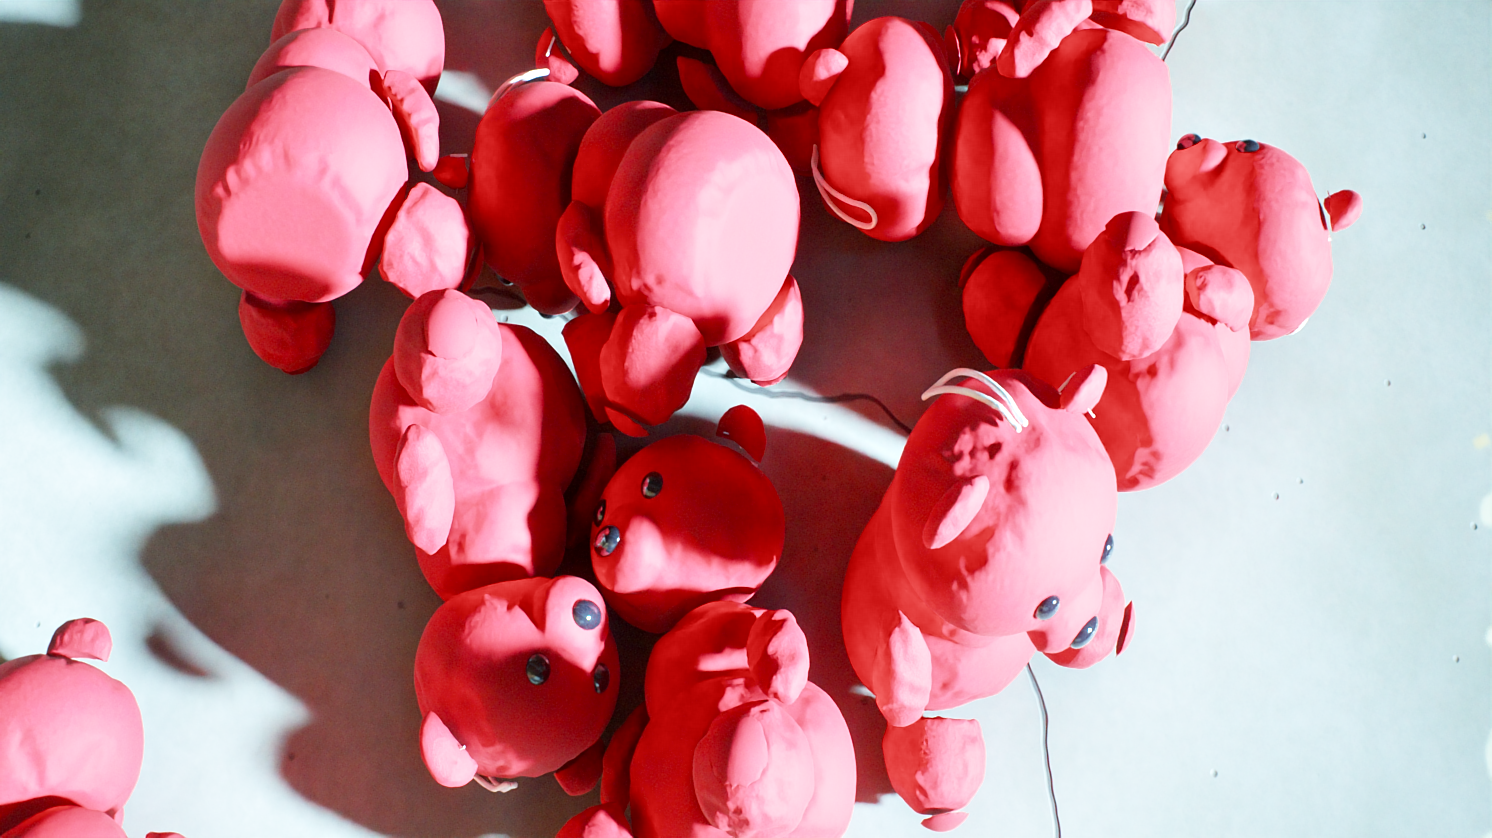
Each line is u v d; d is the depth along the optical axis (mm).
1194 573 581
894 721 514
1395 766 555
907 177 556
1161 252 494
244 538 583
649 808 485
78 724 483
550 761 507
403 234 536
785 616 489
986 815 548
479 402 515
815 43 571
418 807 547
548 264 577
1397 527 589
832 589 578
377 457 526
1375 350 616
